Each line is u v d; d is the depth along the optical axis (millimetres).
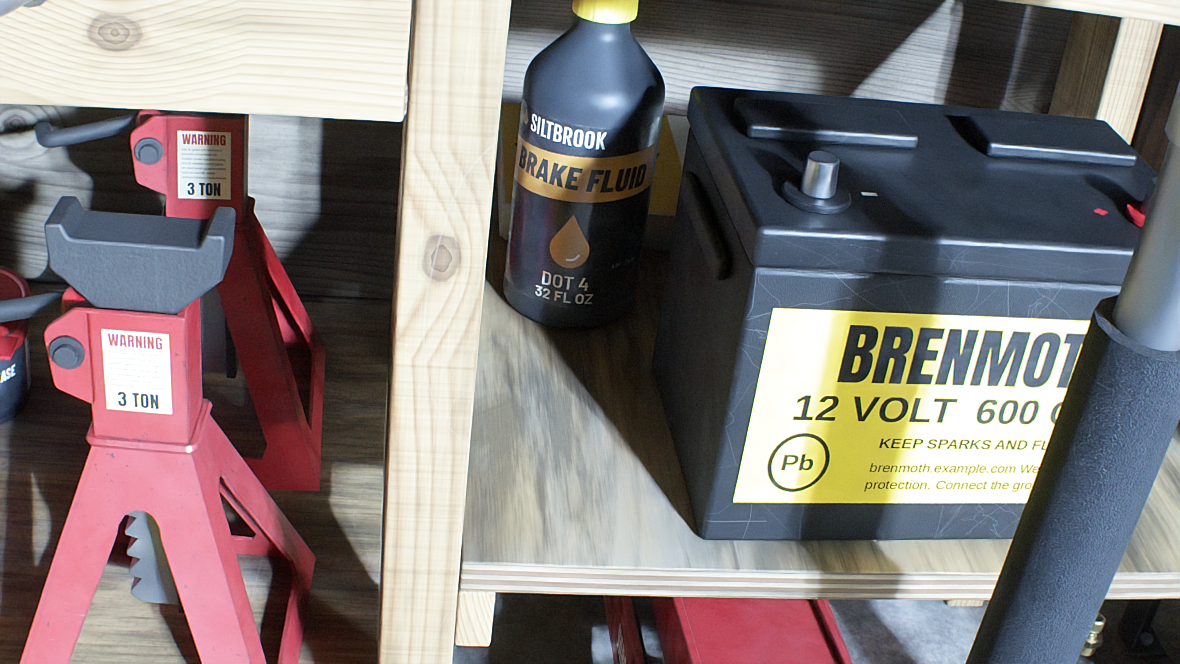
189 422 789
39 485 1010
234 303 1019
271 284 1127
